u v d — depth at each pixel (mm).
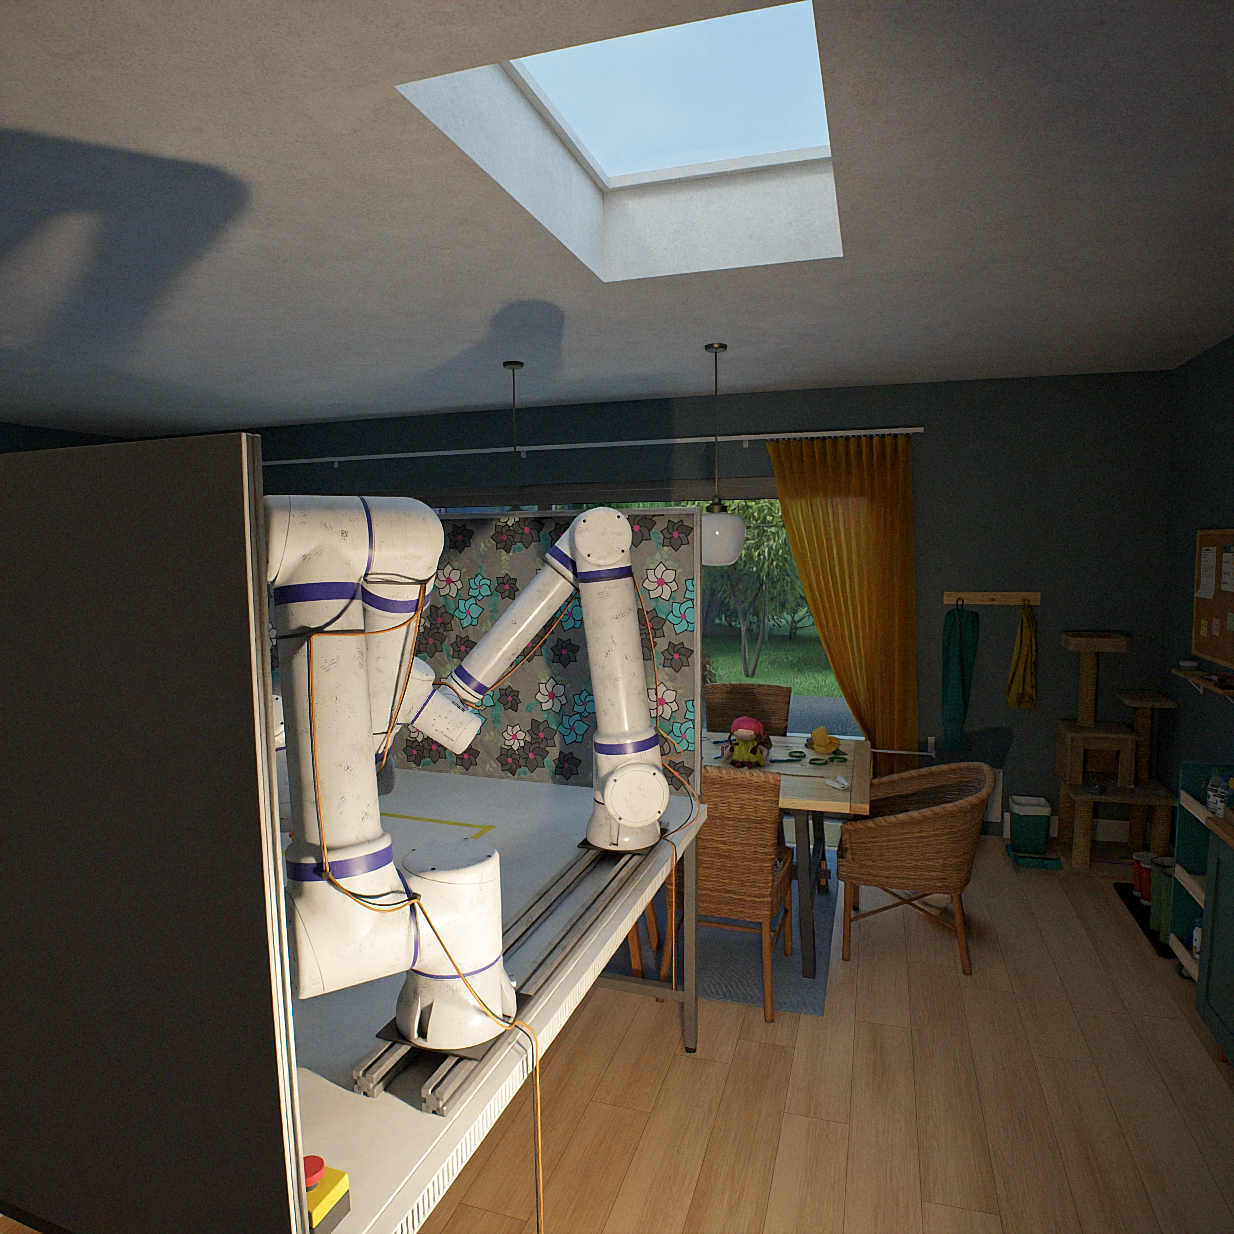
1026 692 4358
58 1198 964
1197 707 3765
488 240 2337
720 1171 2145
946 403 4489
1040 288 2800
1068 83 1510
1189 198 2022
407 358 3818
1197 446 3802
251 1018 821
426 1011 1264
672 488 5122
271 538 1162
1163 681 4231
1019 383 4365
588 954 1635
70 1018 919
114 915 876
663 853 2171
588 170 2537
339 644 1201
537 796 2667
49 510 856
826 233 2502
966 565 4530
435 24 1335
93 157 1753
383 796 2677
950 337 3503
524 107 2092
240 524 769
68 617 860
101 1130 921
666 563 2604
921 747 4687
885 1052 2649
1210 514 3647
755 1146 2236
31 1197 983
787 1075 2545
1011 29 1347
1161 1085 2423
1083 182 1946
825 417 4697
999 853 4339
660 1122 2341
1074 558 4355
